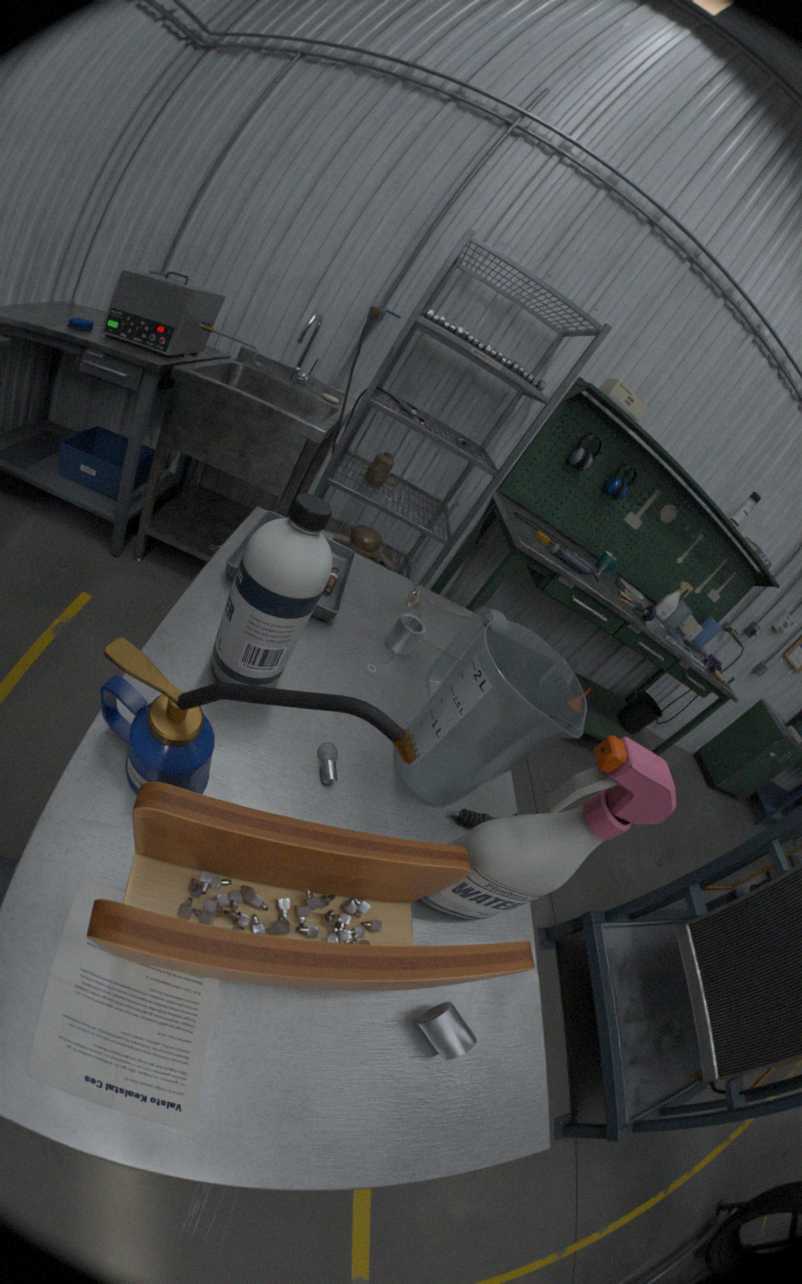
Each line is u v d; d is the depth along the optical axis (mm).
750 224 926
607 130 776
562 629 2590
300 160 979
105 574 1478
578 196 1061
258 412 1238
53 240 869
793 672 2826
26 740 897
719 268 1117
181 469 1852
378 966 162
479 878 315
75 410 1649
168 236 1144
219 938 137
